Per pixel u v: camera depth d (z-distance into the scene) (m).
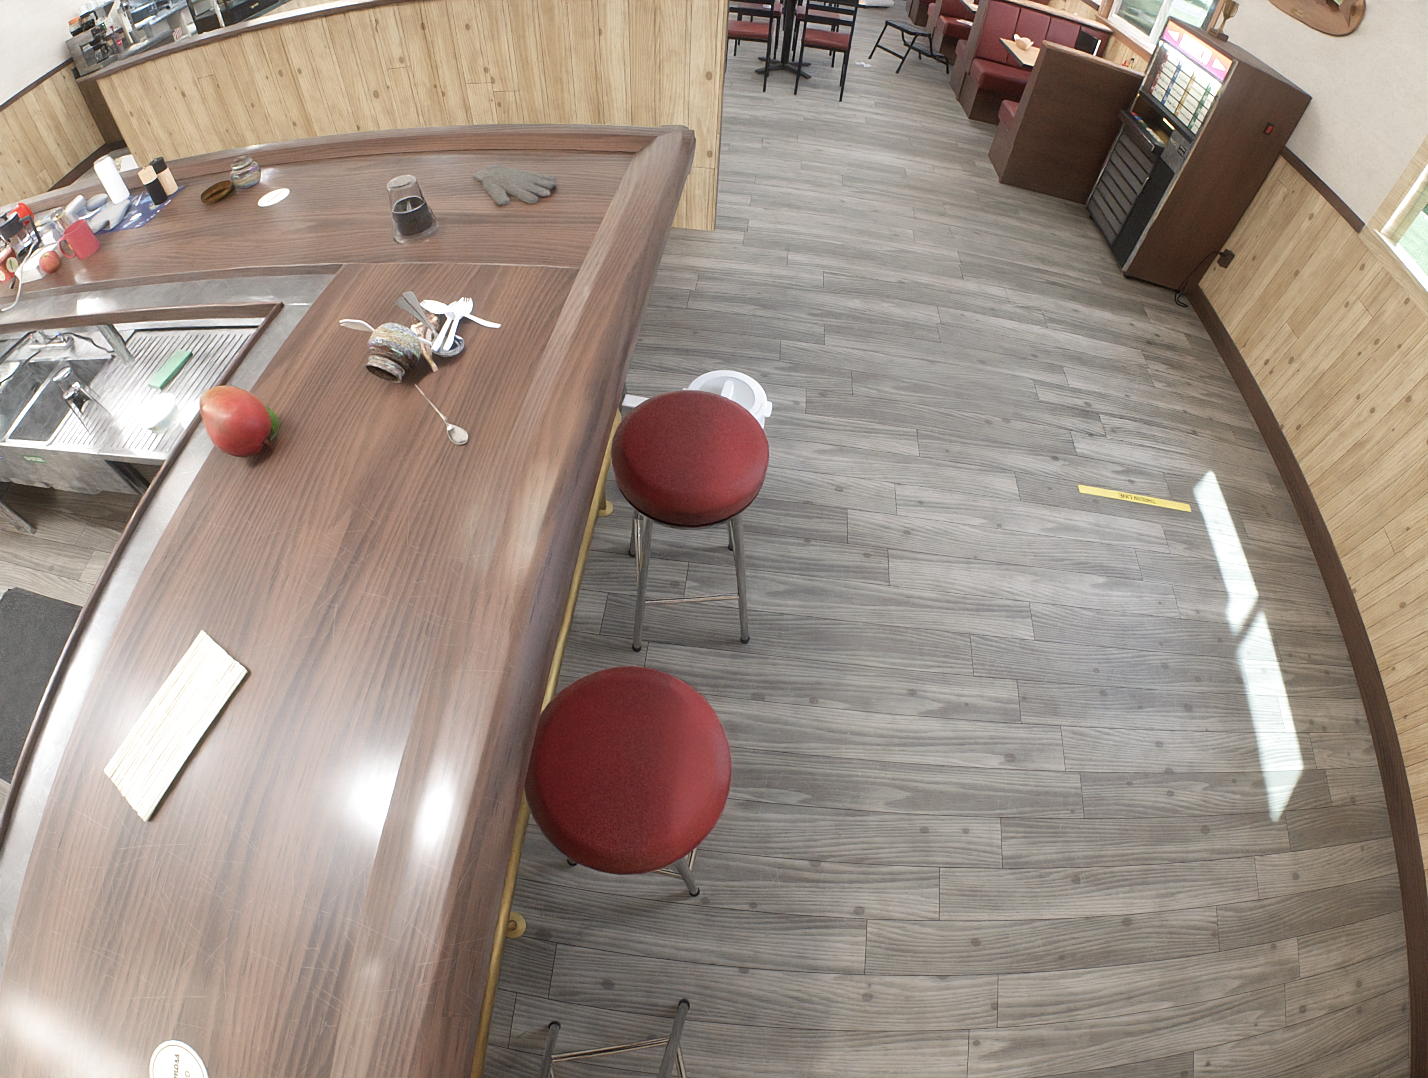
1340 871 1.513
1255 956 1.395
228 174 1.446
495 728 0.660
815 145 3.826
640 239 1.163
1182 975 1.388
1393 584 1.786
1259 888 1.510
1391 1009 1.214
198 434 0.935
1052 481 2.337
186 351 1.437
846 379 2.557
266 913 0.551
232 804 0.608
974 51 4.179
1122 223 3.215
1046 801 1.681
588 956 1.423
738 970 1.426
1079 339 2.865
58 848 0.536
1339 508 2.115
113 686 0.661
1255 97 2.118
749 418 1.382
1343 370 2.083
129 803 0.583
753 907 1.513
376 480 0.864
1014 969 1.429
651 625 1.926
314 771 0.642
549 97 2.533
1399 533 1.772
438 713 0.669
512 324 1.057
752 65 4.757
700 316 2.723
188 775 0.617
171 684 0.664
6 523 1.949
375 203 1.298
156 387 1.369
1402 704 1.663
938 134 4.160
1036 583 2.081
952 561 2.110
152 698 0.661
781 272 2.947
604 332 1.004
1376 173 1.720
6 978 0.426
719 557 2.068
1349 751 1.752
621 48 2.320
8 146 3.070
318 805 0.622
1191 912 1.488
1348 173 1.888
